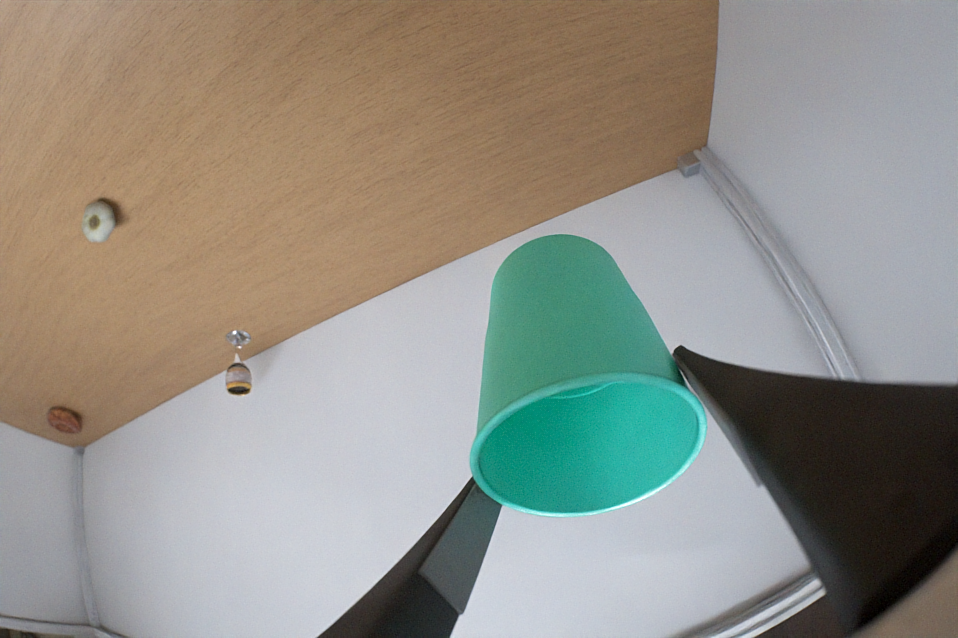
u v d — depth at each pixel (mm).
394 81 357
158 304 495
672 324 492
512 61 371
